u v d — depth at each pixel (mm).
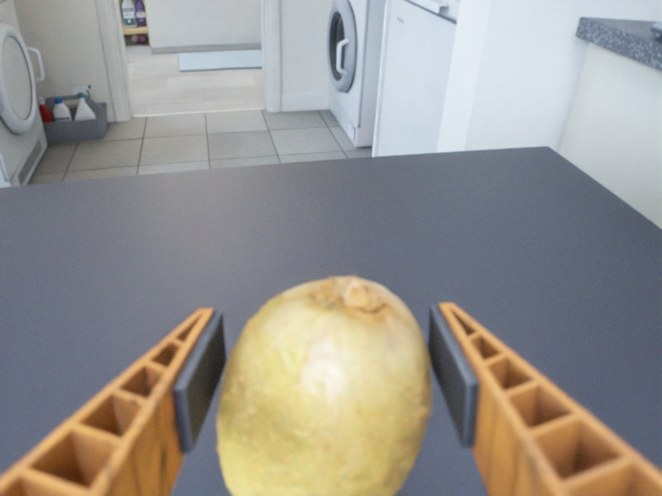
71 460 65
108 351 281
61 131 2502
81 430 65
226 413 93
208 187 443
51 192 427
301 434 82
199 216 403
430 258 368
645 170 858
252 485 90
